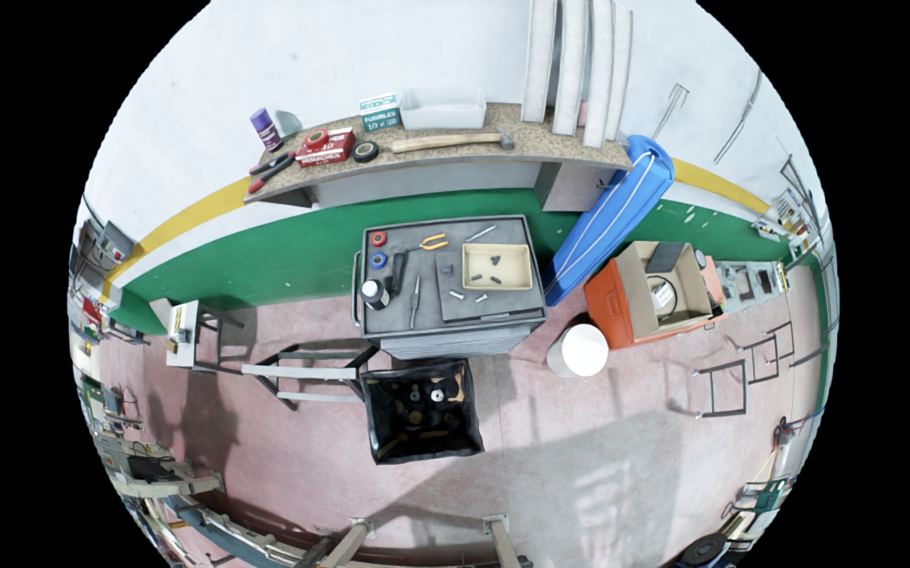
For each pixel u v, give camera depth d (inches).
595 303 65.50
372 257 42.15
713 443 57.98
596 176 30.94
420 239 43.93
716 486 50.31
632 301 49.24
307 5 9.02
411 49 17.70
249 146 23.64
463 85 22.74
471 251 40.35
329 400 56.94
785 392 55.67
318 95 20.62
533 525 56.06
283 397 56.68
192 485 39.16
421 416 64.89
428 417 66.07
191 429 60.38
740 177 28.10
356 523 55.77
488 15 14.06
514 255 40.29
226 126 18.98
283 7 7.80
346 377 47.71
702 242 58.99
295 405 65.68
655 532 49.15
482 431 65.51
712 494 49.30
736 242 57.33
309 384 68.81
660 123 24.18
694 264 46.26
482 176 37.65
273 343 72.26
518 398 68.05
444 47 17.86
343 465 61.94
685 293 50.68
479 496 59.74
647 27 9.97
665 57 13.13
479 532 55.93
